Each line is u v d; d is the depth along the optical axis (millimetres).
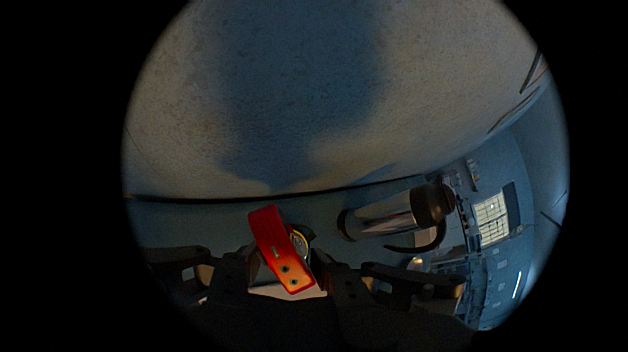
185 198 134
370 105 109
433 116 159
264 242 61
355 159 229
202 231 123
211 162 97
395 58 67
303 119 101
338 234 317
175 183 85
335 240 302
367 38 52
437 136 254
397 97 107
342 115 112
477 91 114
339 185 408
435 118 167
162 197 84
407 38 53
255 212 67
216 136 74
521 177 1014
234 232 168
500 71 68
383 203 262
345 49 56
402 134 188
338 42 51
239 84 52
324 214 320
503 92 119
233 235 164
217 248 129
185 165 76
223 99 53
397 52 63
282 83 65
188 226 104
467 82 96
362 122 131
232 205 193
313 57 56
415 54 65
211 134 70
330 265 60
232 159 110
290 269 60
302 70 62
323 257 74
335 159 201
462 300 1049
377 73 78
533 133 517
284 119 93
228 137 82
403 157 330
